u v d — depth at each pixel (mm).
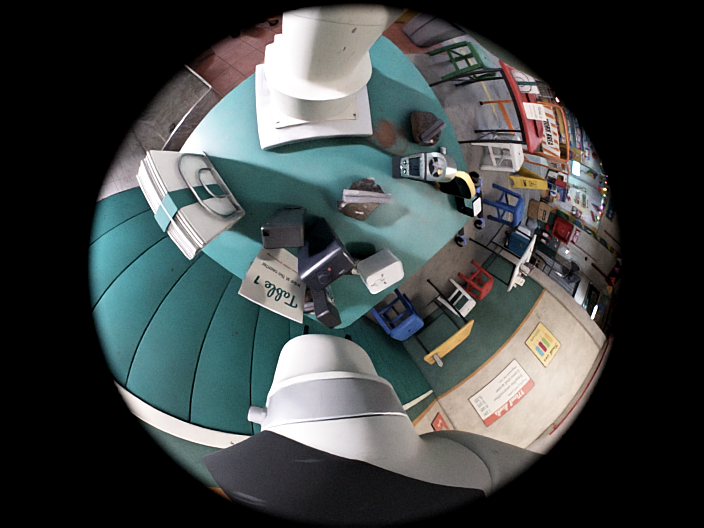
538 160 1303
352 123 169
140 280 116
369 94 152
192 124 216
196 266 329
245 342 349
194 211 100
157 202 59
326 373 57
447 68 378
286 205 227
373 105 168
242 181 178
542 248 2732
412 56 327
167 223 74
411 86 147
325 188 234
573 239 1327
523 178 1068
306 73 58
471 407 1015
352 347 102
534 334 978
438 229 364
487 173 1136
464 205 343
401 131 207
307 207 242
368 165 232
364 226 296
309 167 206
